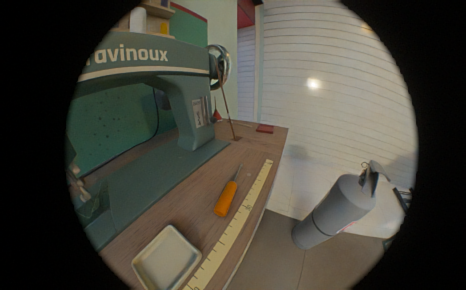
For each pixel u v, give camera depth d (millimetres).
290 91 1122
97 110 139
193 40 321
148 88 259
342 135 1013
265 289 314
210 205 117
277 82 1143
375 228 414
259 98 1359
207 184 147
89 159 137
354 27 374
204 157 202
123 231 65
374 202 196
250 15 707
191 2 203
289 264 426
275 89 1199
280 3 574
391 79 396
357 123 850
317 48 723
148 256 53
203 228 91
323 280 282
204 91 199
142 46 74
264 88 1258
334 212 301
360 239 408
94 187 96
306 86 1001
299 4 502
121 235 60
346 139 1001
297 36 747
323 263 375
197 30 308
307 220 475
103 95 143
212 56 192
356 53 524
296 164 1349
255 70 1187
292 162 1392
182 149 230
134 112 243
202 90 194
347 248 398
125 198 100
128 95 209
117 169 151
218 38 427
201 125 220
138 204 98
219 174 166
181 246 70
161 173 156
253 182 152
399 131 523
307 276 335
